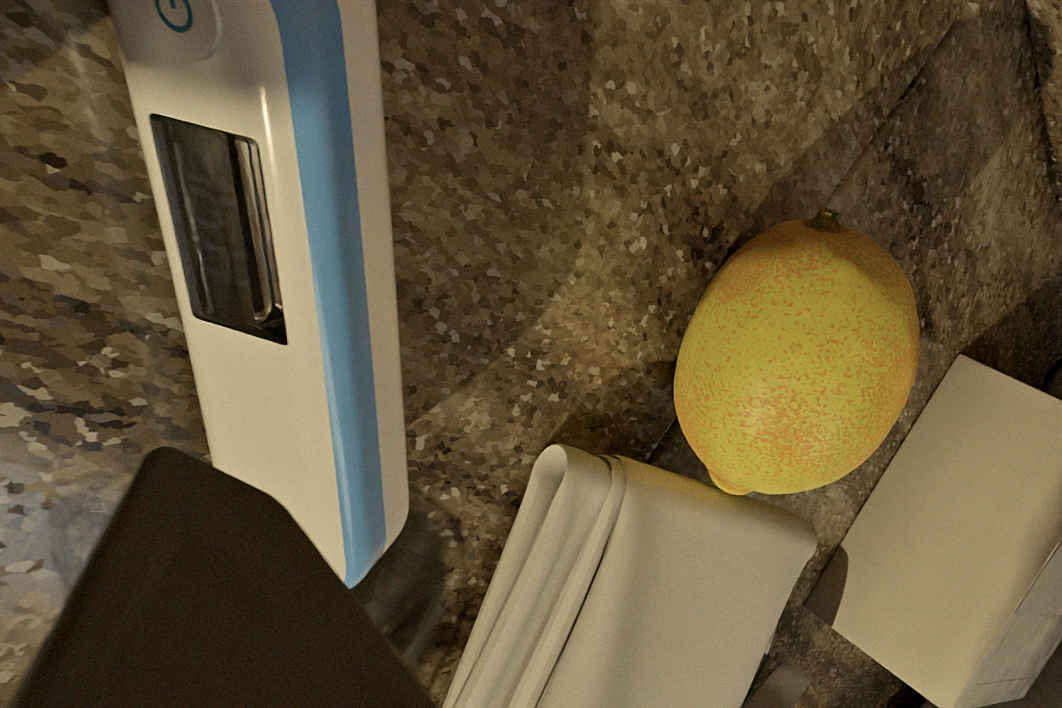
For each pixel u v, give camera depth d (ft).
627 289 1.020
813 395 0.967
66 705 0.183
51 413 0.662
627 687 1.097
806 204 1.178
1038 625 1.810
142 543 0.238
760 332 0.972
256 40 0.498
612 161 0.912
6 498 0.670
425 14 0.709
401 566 0.978
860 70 1.120
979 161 1.434
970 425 1.708
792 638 1.867
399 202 0.769
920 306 1.543
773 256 0.990
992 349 1.850
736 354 0.985
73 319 0.641
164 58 0.526
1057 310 1.985
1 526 0.677
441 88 0.746
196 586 0.240
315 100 0.524
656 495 1.067
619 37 0.846
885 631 1.726
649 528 1.061
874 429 1.010
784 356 0.963
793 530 1.221
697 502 1.110
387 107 0.722
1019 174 1.548
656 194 0.979
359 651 0.255
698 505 1.110
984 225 1.555
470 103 0.771
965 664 1.647
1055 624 1.914
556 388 1.017
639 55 0.872
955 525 1.692
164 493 0.259
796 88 1.054
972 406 1.712
